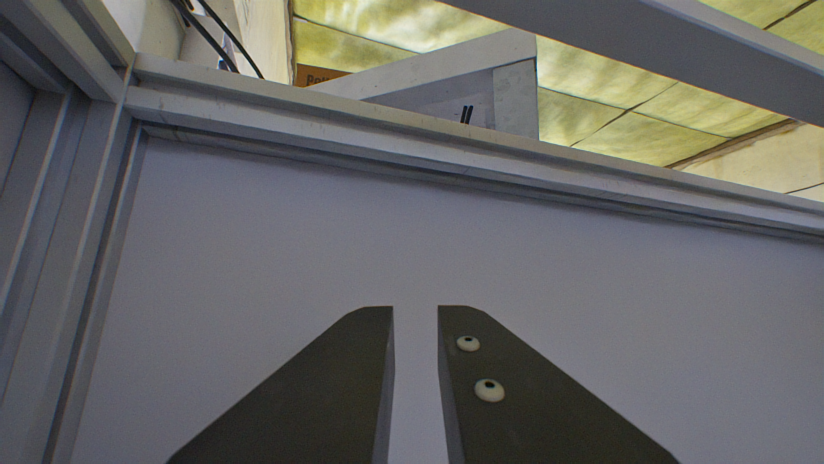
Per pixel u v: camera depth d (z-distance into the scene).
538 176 0.281
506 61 0.453
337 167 0.269
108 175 0.189
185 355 0.210
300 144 0.233
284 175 0.254
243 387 0.216
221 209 0.235
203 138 0.229
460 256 0.286
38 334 0.161
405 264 0.269
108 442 0.191
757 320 0.389
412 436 0.242
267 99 0.224
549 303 0.304
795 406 0.377
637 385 0.315
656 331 0.337
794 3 2.632
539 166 0.284
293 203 0.252
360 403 0.065
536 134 0.417
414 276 0.269
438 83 0.496
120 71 0.198
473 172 0.270
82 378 0.186
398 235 0.273
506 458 0.052
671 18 0.170
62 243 0.172
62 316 0.166
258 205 0.244
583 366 0.301
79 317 0.178
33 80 0.175
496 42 0.466
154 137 0.230
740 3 2.624
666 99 3.812
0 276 0.162
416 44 3.095
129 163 0.211
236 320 0.223
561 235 0.326
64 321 0.167
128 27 0.667
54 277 0.168
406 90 0.515
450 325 0.095
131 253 0.213
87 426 0.189
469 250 0.290
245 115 0.215
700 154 5.029
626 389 0.310
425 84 0.500
